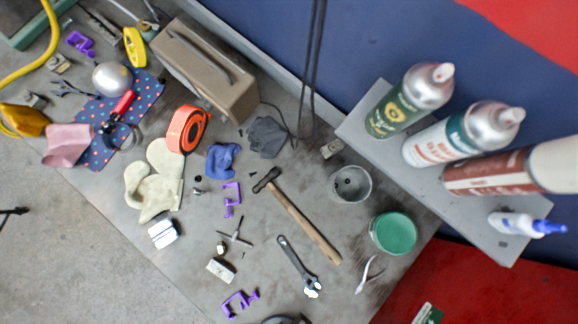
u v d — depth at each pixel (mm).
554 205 470
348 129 494
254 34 745
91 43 859
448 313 696
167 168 783
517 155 327
